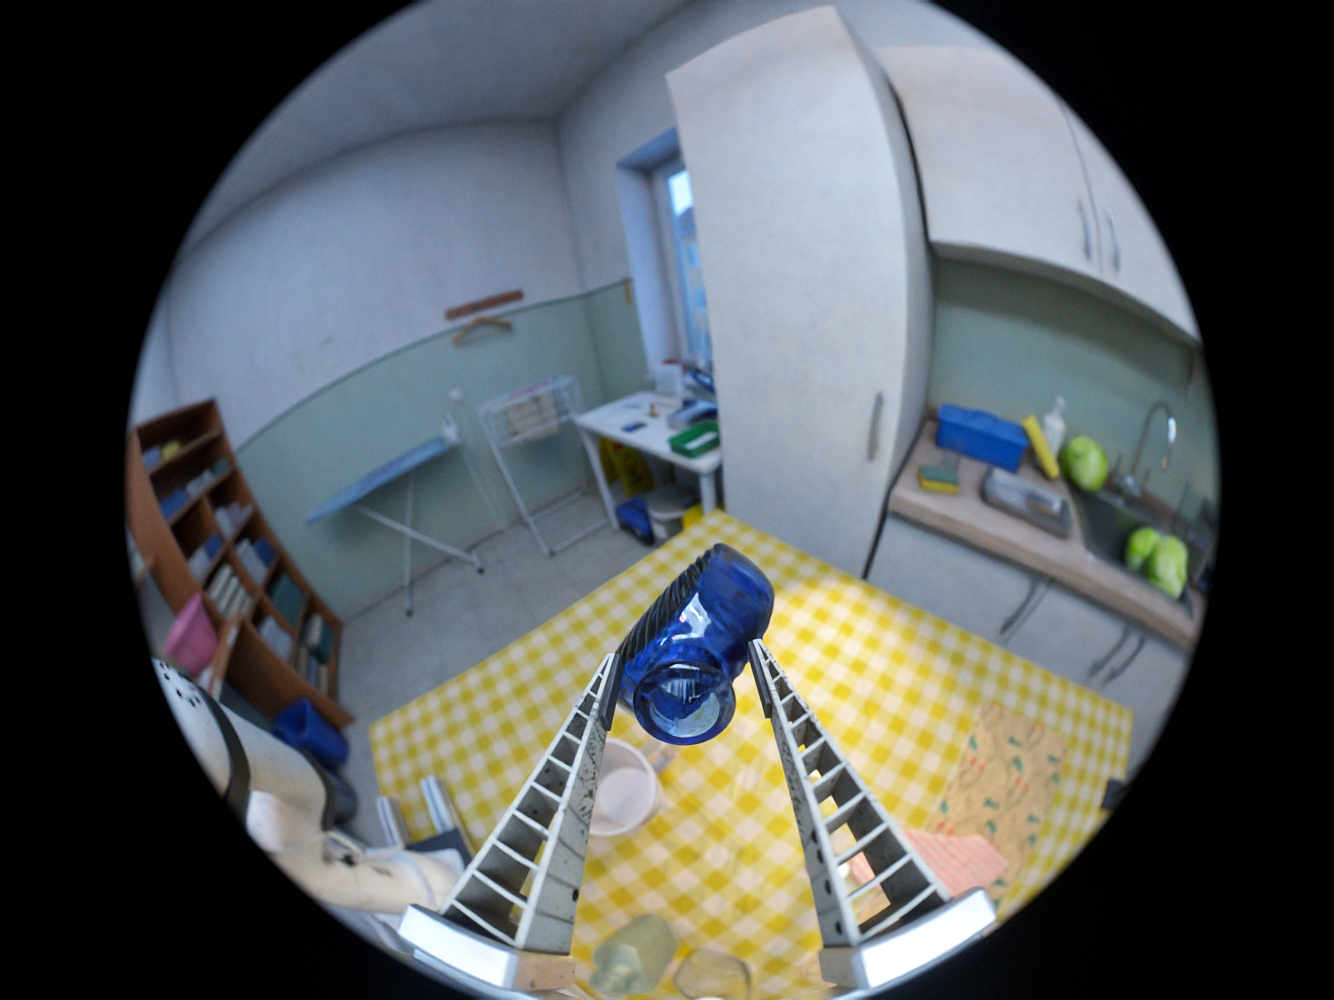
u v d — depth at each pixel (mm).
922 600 649
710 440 1081
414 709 378
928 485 579
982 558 486
